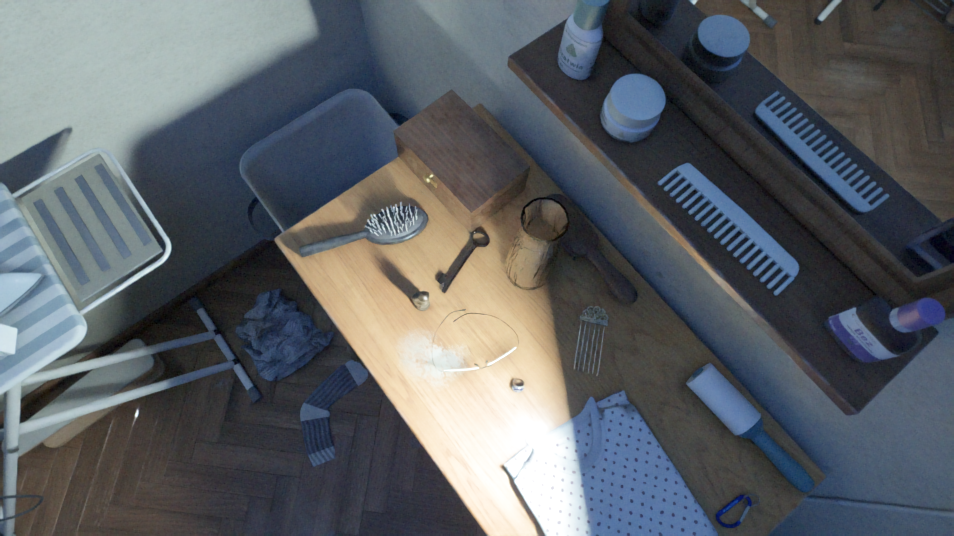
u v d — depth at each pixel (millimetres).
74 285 962
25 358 902
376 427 1719
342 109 1530
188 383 1755
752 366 873
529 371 886
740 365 901
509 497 824
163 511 1632
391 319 910
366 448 1698
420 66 1261
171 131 1269
